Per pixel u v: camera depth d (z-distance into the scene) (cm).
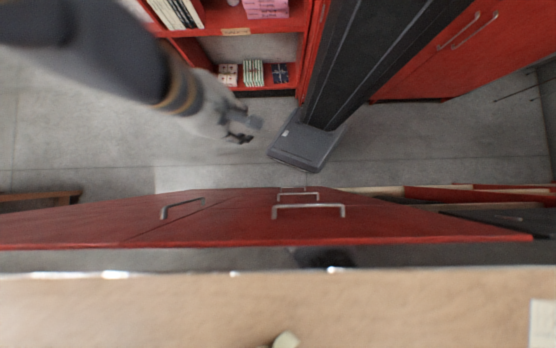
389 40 25.4
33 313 9.9
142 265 10.9
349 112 51.7
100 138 104.0
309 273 9.8
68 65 5.1
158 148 102.8
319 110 56.1
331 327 9.6
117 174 102.2
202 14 52.6
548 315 9.3
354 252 12.0
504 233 14.1
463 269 9.7
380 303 9.6
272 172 100.5
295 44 78.6
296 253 12.1
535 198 41.9
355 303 9.6
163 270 10.2
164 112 9.8
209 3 54.6
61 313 9.9
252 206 30.8
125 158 102.8
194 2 47.8
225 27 53.9
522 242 12.9
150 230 17.8
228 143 102.2
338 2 23.6
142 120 104.3
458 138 99.8
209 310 9.7
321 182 99.5
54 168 103.2
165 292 9.9
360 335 9.5
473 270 9.7
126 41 5.5
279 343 9.3
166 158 102.3
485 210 23.0
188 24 52.1
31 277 10.1
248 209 27.9
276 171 100.5
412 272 9.7
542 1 41.1
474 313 9.5
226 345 9.6
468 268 9.7
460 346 9.4
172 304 9.8
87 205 37.9
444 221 18.1
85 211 30.1
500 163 98.3
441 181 98.2
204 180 100.9
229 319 9.7
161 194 62.2
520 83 101.4
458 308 9.5
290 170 100.4
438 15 20.4
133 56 5.8
